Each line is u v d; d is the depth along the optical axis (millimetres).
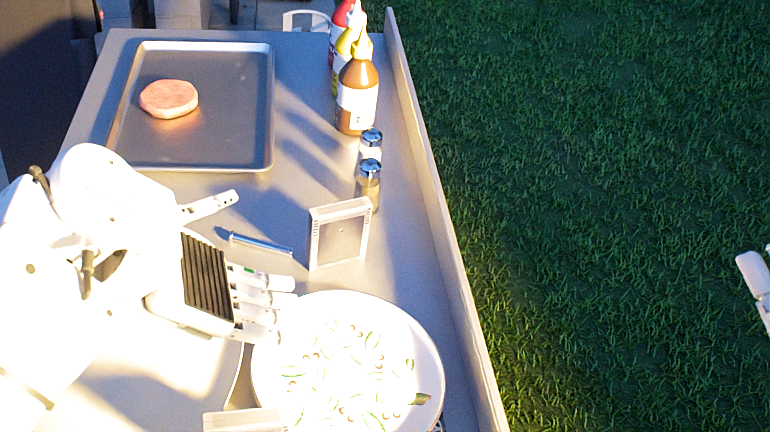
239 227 984
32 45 1697
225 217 1000
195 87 1269
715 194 2361
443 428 739
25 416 412
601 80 2939
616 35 3268
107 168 513
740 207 2294
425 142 1049
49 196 480
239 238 950
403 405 759
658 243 2184
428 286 901
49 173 495
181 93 1220
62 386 438
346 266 927
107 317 451
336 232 891
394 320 844
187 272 582
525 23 3360
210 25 3337
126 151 1117
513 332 1898
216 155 1111
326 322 846
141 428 732
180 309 560
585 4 3553
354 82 1100
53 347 426
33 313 419
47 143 1867
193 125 1175
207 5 3269
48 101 1797
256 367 789
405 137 1157
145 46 1371
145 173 1076
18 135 1823
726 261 2141
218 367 784
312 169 1088
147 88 1229
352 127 1146
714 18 3391
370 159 971
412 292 892
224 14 3427
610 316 1968
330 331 836
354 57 1092
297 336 642
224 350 801
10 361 410
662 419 1717
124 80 1289
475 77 2980
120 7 2960
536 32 3288
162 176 1071
